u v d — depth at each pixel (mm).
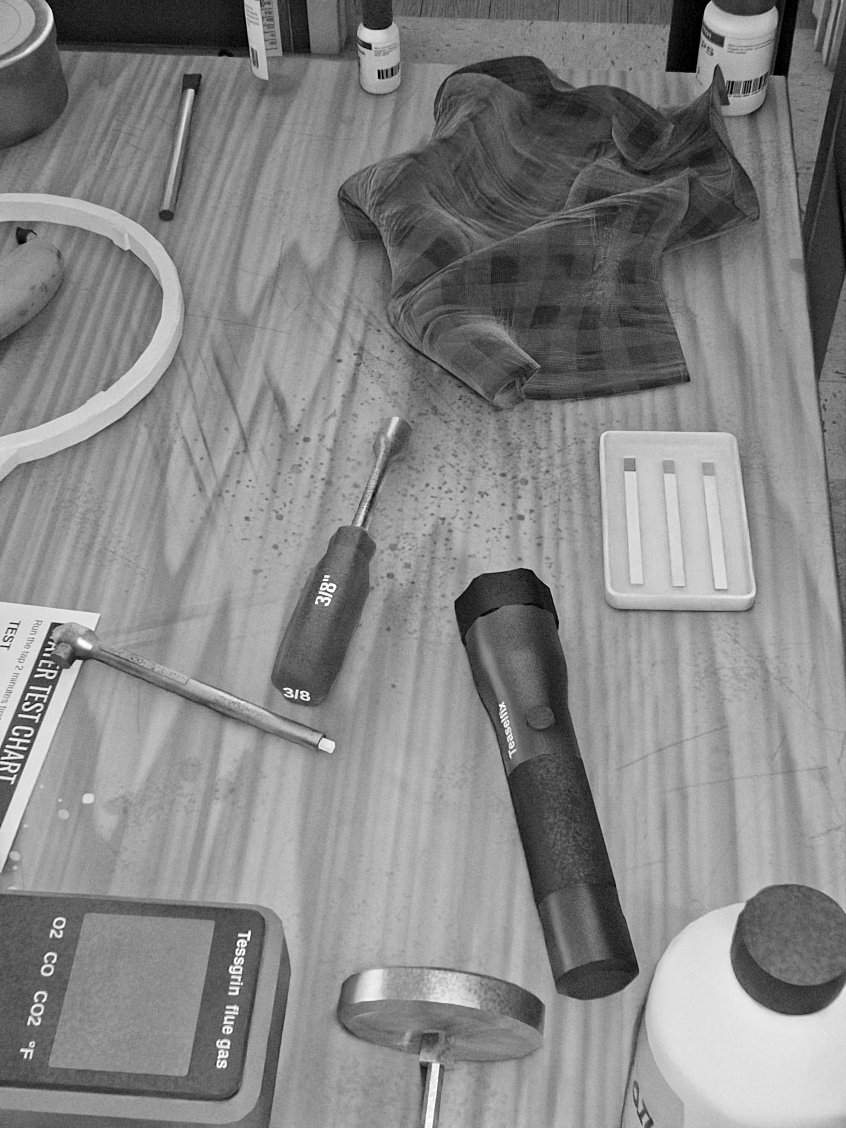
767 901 434
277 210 926
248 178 948
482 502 768
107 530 761
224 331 856
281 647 686
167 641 715
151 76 1024
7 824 652
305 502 770
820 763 664
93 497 776
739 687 691
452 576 737
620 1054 582
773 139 963
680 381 818
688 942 473
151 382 821
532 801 619
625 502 763
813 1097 442
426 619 720
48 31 958
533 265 824
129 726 684
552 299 830
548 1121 566
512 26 2726
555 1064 580
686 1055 453
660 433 780
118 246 907
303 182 944
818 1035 440
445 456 789
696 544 744
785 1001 425
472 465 785
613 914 587
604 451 773
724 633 711
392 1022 542
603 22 2728
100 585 738
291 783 663
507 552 746
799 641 707
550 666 657
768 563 738
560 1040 586
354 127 981
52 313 869
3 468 778
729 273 879
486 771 665
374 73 990
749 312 857
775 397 812
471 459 787
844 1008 446
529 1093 573
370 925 619
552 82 933
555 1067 580
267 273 888
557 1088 574
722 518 755
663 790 657
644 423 802
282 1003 582
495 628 667
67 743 679
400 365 835
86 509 770
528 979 603
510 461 786
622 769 665
